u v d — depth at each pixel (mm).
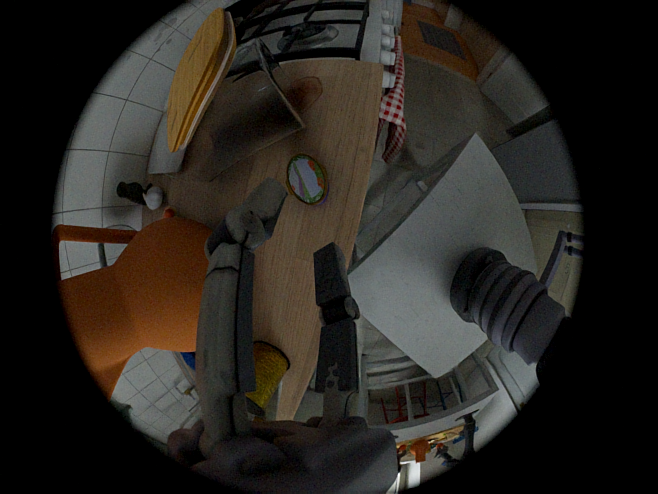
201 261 115
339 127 152
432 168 537
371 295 364
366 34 140
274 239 186
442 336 326
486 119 618
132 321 54
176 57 144
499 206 246
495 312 147
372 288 362
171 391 315
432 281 323
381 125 365
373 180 974
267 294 199
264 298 201
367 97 138
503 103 417
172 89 59
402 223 328
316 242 174
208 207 207
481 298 202
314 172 145
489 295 180
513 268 156
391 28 145
